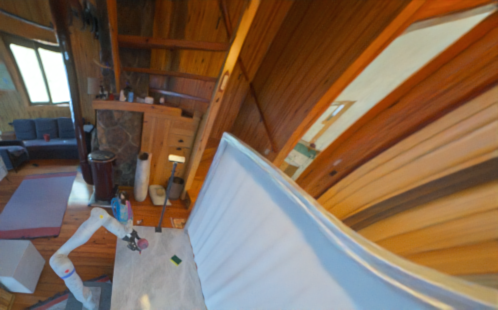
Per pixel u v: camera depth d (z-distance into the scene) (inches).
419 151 12.90
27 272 58.20
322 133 115.63
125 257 43.65
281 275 17.49
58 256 27.23
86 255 77.73
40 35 91.19
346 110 104.98
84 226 26.88
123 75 74.36
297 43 60.99
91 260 76.26
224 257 30.80
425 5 42.05
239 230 26.26
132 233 34.20
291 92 60.67
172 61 77.65
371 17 45.93
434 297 7.69
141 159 85.01
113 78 75.37
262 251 20.91
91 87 105.20
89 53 97.30
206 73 81.42
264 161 18.40
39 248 77.71
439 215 11.99
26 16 87.54
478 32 50.29
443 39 86.55
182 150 93.12
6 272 49.84
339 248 10.48
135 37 54.94
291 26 64.65
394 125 58.08
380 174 14.05
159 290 38.68
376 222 13.97
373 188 14.27
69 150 134.14
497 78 50.33
